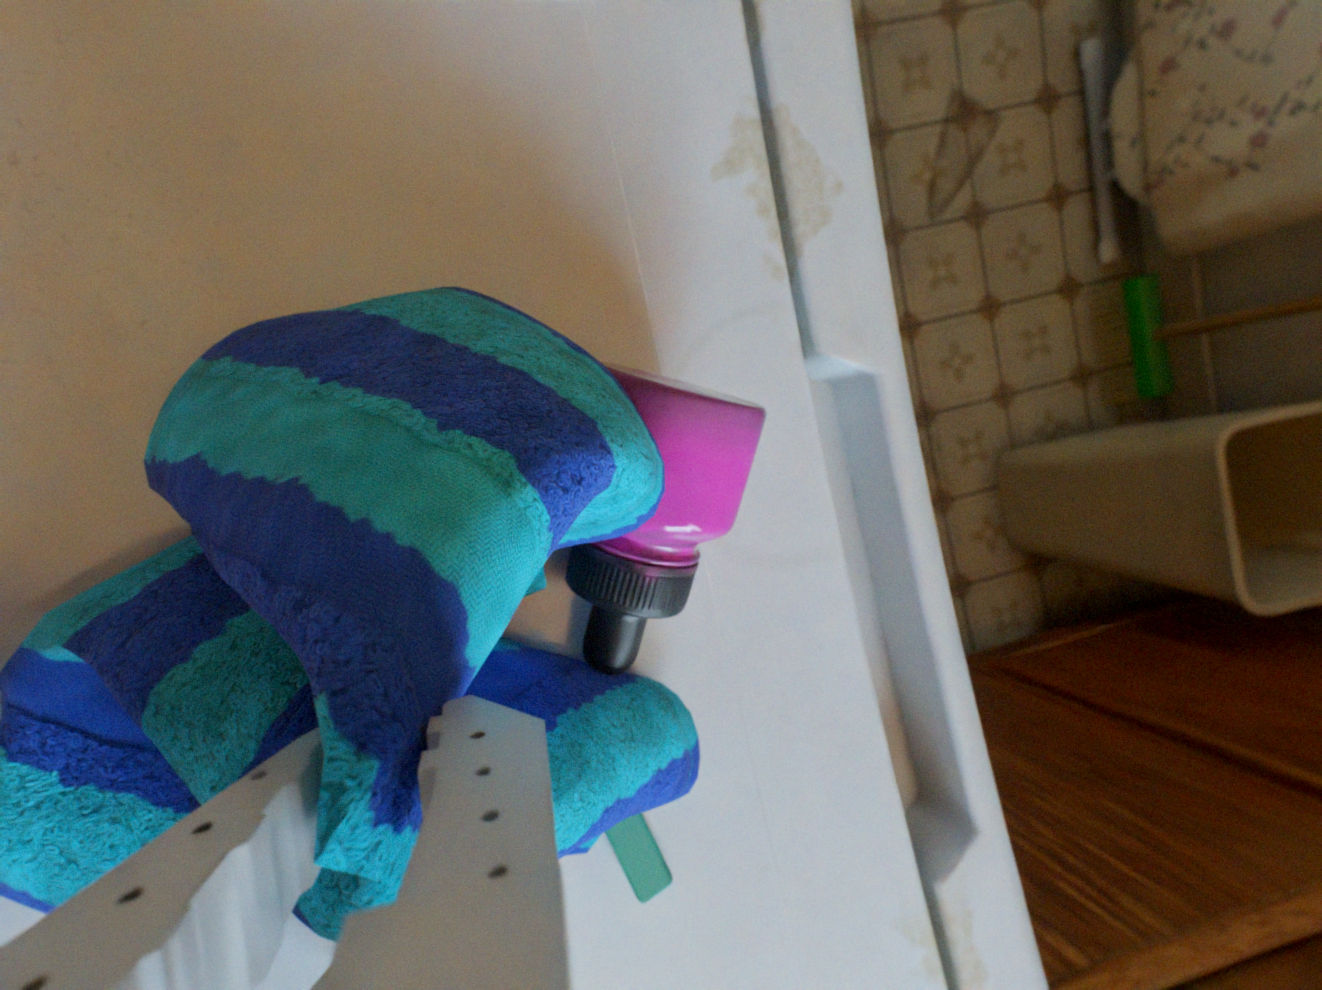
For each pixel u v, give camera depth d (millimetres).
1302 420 1137
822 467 254
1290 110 1066
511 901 65
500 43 220
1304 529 1165
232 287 205
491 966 60
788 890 255
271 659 143
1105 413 1397
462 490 128
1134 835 719
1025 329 1348
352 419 145
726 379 243
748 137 242
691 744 224
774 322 247
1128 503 1091
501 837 87
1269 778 804
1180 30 1166
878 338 258
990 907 277
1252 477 1208
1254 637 1069
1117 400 1371
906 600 277
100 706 176
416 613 113
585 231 228
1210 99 1146
